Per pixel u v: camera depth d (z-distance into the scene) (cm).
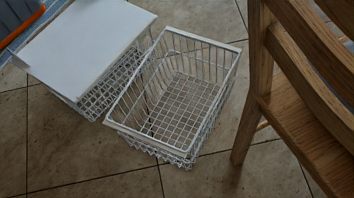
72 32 122.4
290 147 79.2
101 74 111.6
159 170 121.1
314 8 147.6
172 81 136.8
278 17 49.2
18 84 144.2
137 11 123.9
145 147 114.9
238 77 135.3
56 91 111.5
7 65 149.6
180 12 154.0
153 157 123.3
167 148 99.6
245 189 114.9
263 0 50.8
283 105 77.5
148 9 156.7
